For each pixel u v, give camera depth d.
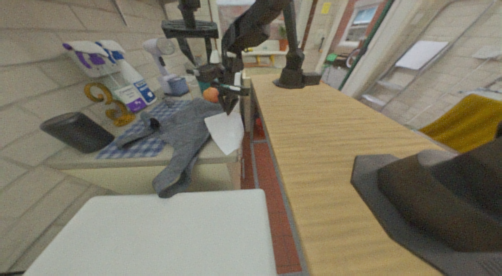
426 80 1.129
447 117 0.729
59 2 0.321
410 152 0.258
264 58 1.350
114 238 0.209
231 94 0.319
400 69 1.328
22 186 0.257
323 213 0.171
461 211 0.112
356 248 0.141
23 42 0.263
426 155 0.157
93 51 0.340
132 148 0.322
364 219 0.164
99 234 0.213
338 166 0.234
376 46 1.397
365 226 0.158
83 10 0.377
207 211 0.244
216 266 0.183
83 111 0.376
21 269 0.244
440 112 1.052
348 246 0.143
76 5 0.359
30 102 0.274
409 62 1.203
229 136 0.357
